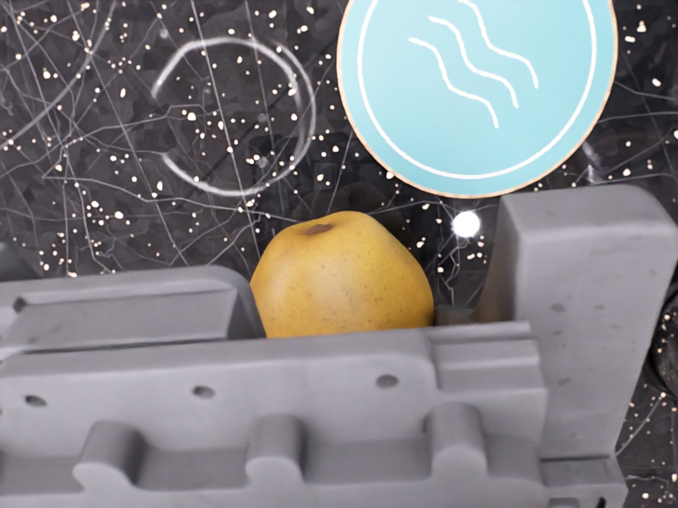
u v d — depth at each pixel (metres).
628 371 0.083
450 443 0.056
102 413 0.063
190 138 0.204
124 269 0.220
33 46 0.199
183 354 0.058
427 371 0.056
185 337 0.062
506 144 0.192
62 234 0.218
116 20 0.194
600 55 0.183
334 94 0.197
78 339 0.064
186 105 0.201
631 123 0.193
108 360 0.059
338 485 0.061
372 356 0.055
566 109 0.188
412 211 0.207
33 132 0.207
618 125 0.193
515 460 0.060
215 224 0.213
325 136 0.201
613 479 0.092
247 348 0.058
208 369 0.057
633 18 0.184
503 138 0.192
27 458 0.069
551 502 0.097
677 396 0.199
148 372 0.058
